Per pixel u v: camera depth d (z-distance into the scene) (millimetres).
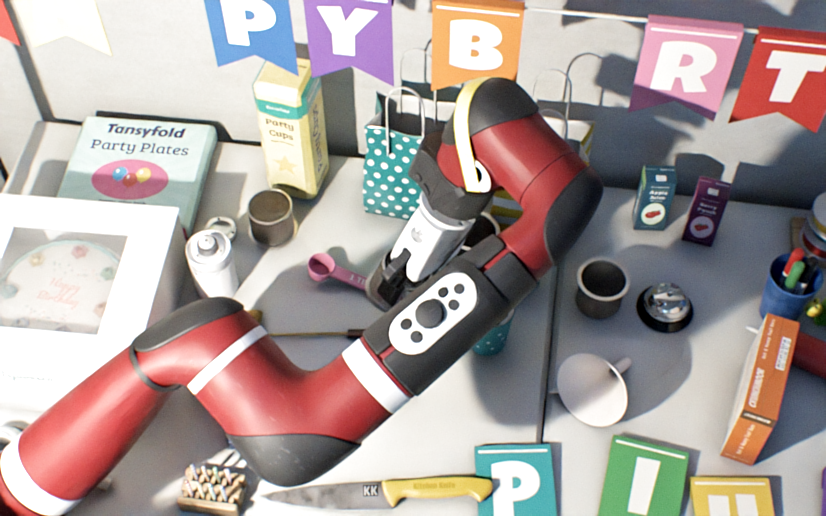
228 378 1192
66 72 1856
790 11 1534
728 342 1663
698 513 1492
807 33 1244
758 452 1510
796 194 1826
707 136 1750
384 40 1340
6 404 1584
